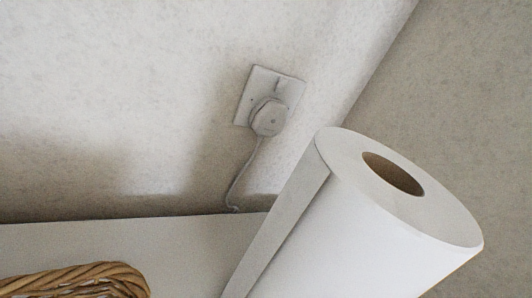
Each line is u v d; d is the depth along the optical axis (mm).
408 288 120
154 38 229
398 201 121
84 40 210
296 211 143
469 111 258
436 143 282
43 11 189
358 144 175
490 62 247
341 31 302
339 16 289
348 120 399
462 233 120
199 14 232
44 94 223
